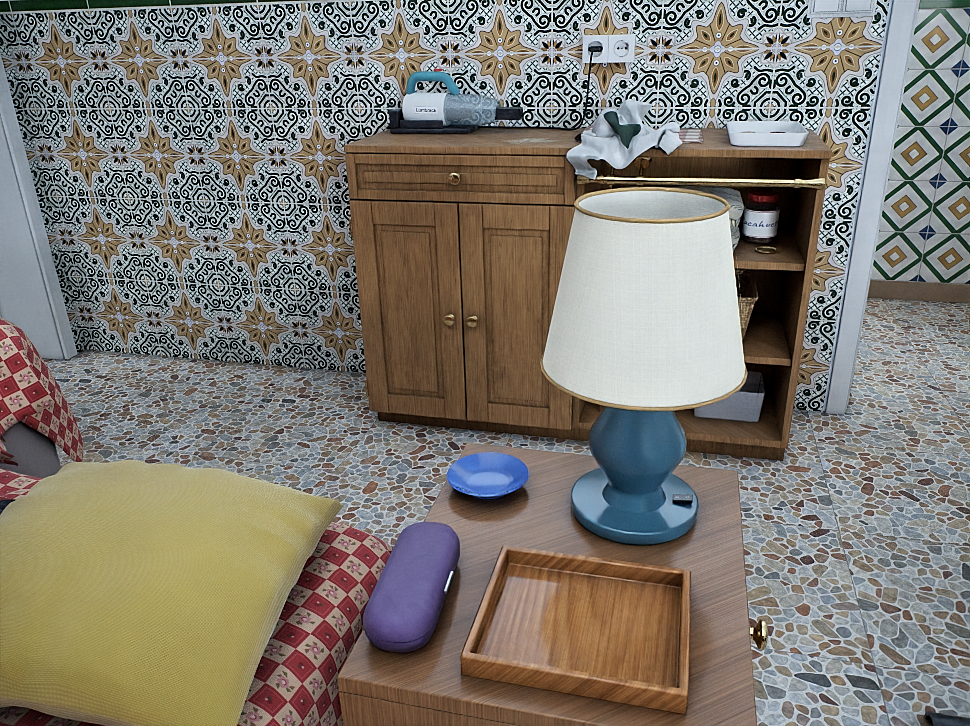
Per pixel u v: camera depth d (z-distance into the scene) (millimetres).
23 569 822
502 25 2070
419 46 2144
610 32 2011
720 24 1942
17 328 1450
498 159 1839
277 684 871
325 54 2218
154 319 2737
